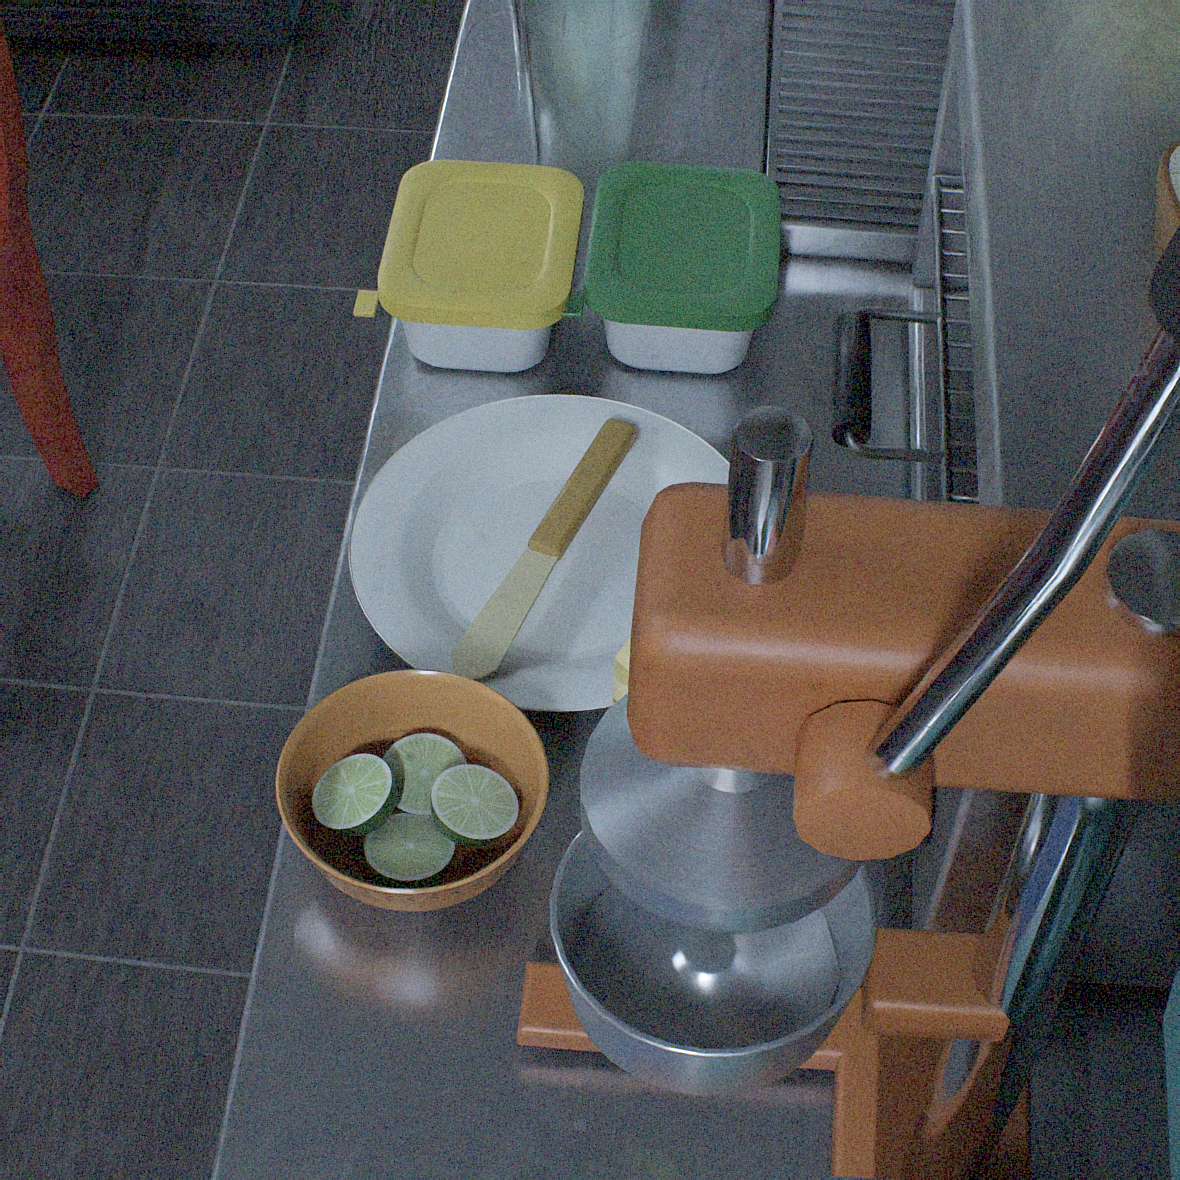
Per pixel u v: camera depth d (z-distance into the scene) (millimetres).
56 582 2155
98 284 2444
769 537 506
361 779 905
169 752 2022
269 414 2310
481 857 914
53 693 2065
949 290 1110
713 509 536
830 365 1127
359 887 860
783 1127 846
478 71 1289
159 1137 1763
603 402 1080
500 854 908
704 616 514
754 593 518
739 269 1088
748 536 507
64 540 2191
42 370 2087
